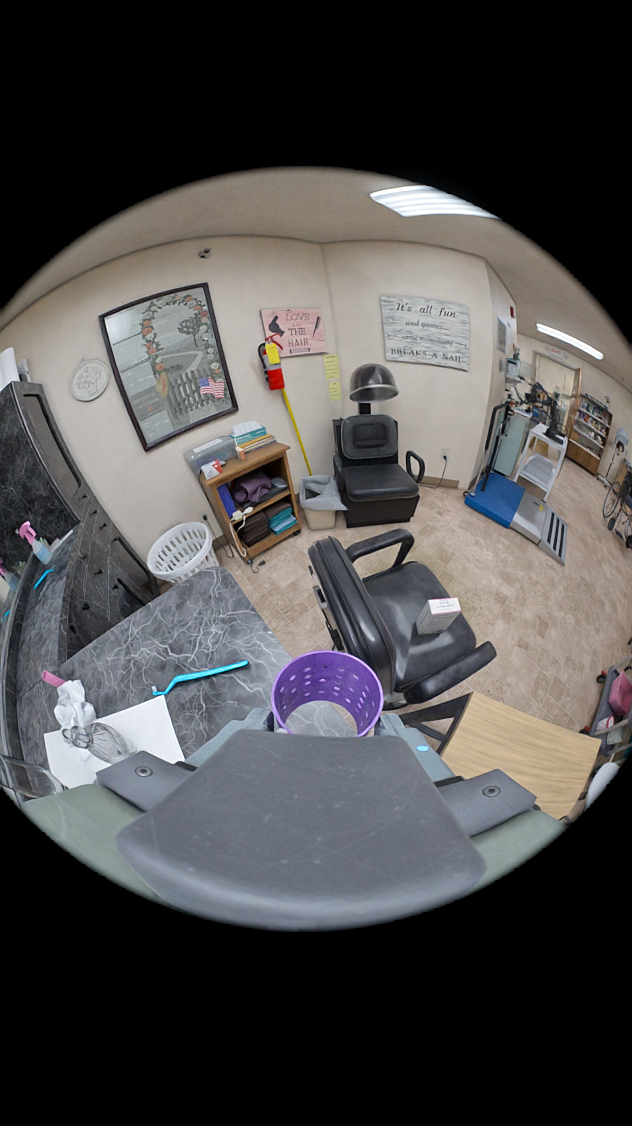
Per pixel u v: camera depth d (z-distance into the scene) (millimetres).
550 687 676
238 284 769
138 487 1231
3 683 172
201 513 1628
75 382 615
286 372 1379
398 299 958
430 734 694
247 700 262
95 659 309
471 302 730
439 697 899
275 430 1622
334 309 1181
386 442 1658
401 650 682
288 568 1641
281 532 1717
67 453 774
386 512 1667
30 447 432
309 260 789
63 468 786
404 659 658
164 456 1241
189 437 1276
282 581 1569
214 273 637
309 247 688
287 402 1496
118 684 277
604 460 1675
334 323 1281
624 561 853
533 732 214
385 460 1805
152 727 230
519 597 1142
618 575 825
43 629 362
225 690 274
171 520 1505
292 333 1180
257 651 312
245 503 1481
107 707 244
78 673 284
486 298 628
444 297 804
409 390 1540
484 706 304
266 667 294
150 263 364
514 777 162
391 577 894
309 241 637
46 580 512
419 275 724
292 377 1429
